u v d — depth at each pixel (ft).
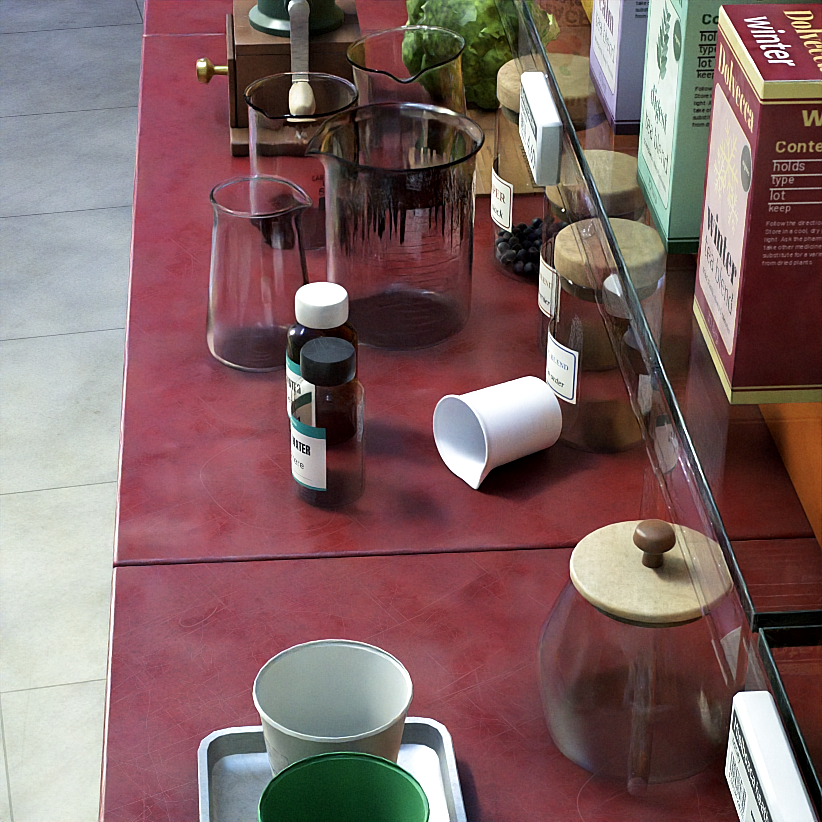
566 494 4.596
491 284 5.422
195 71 6.616
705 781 3.803
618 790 3.780
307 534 4.456
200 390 4.956
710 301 2.715
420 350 5.127
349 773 3.402
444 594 4.279
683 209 2.932
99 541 9.593
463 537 4.452
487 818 3.714
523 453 4.641
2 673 8.771
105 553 9.513
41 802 8.100
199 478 4.635
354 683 3.665
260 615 4.213
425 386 4.982
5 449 10.247
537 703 3.987
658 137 2.995
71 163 13.059
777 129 2.431
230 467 4.674
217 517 4.507
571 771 3.823
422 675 4.055
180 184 5.912
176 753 3.854
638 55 3.248
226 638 4.148
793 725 2.104
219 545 4.418
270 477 4.641
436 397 4.939
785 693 2.139
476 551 4.424
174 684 4.024
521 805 3.744
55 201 12.598
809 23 2.556
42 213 12.459
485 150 6.102
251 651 4.114
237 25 6.126
